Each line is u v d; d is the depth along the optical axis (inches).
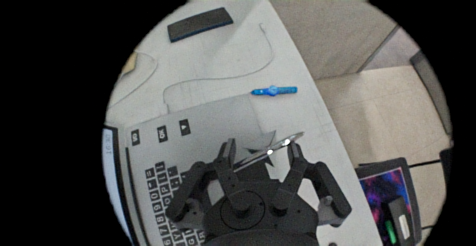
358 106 48.87
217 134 9.97
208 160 9.50
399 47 61.80
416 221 23.20
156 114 10.65
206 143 9.73
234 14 14.12
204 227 3.73
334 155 11.71
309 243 2.95
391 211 21.05
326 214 4.49
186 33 12.28
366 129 47.14
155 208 8.32
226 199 4.39
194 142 9.64
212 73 12.06
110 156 7.31
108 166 6.97
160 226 8.12
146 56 11.72
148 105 10.72
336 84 49.81
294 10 23.62
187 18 12.75
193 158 9.40
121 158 8.12
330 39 33.19
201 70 12.01
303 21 26.45
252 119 10.54
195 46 12.54
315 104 12.58
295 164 5.76
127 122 10.18
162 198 8.53
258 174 9.69
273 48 13.49
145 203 8.33
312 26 28.18
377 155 45.47
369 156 45.00
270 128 11.56
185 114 10.00
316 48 35.01
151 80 11.24
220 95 11.68
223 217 3.94
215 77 11.85
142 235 7.54
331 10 25.22
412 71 58.57
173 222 3.84
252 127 10.40
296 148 6.65
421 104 54.19
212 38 12.97
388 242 21.70
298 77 13.02
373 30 33.06
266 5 15.07
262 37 13.69
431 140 50.58
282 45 13.73
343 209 4.32
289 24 26.32
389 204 21.25
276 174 9.88
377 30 33.26
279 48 13.58
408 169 25.36
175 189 8.81
